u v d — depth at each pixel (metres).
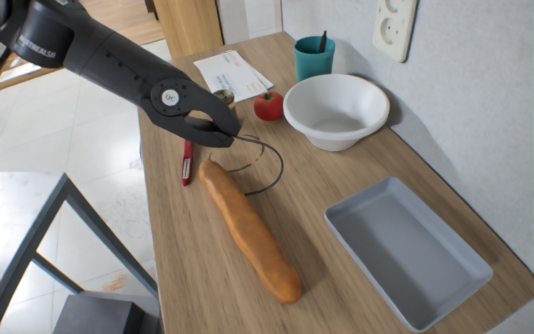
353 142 0.465
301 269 0.359
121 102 2.154
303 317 0.321
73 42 0.298
